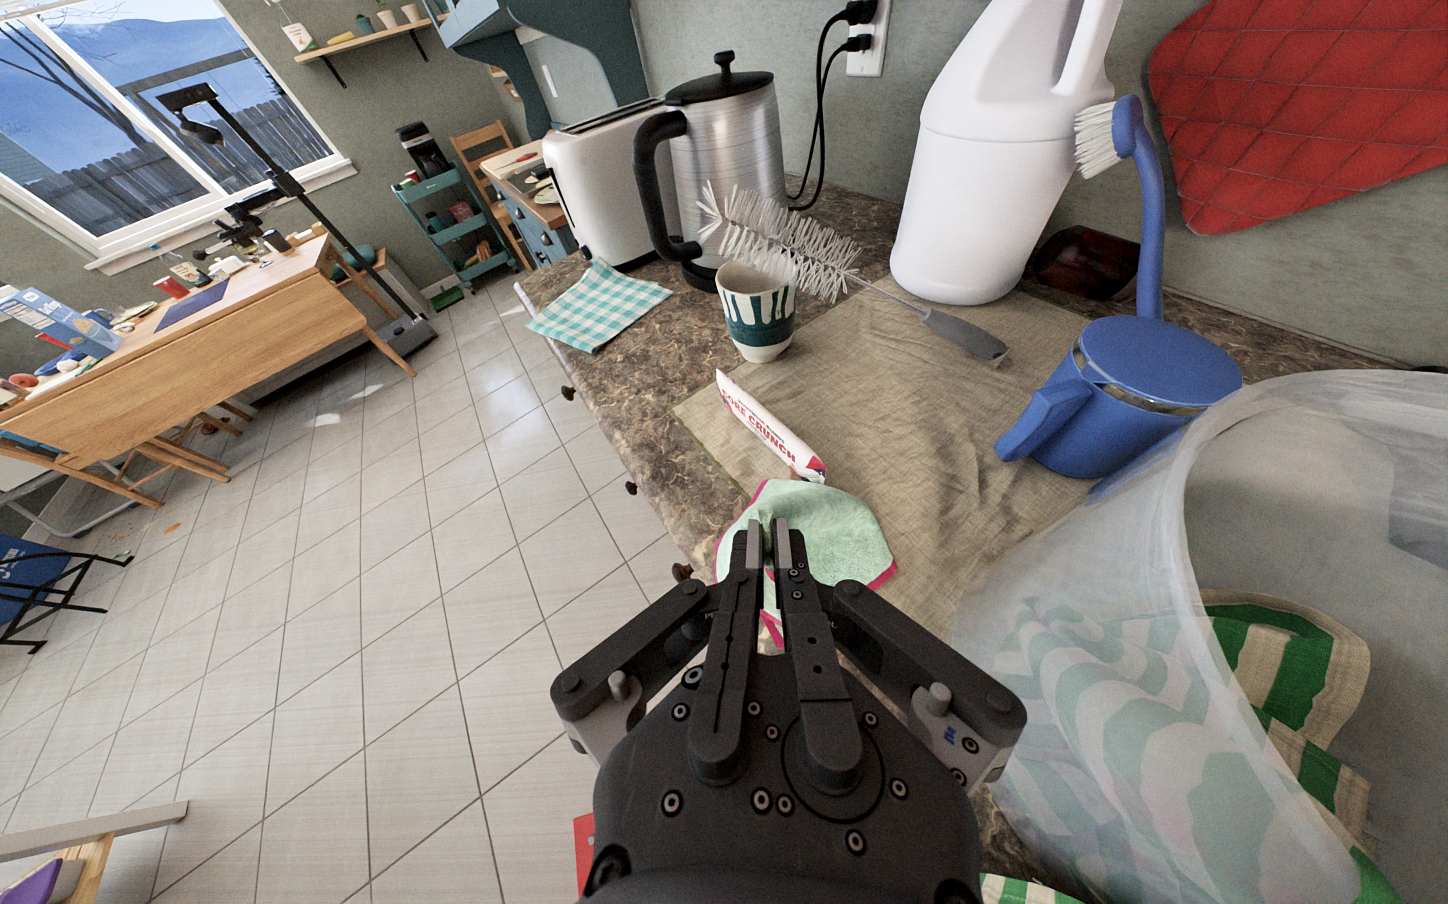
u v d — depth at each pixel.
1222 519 0.234
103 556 1.671
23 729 1.167
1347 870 0.058
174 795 0.974
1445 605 0.184
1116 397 0.208
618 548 1.274
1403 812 0.145
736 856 0.061
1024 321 0.382
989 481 0.283
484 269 2.624
